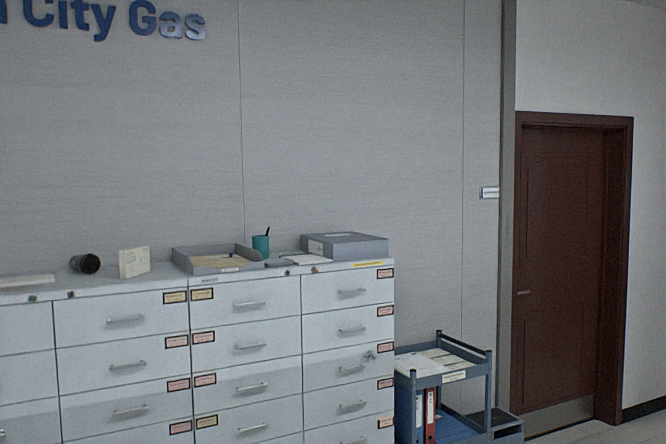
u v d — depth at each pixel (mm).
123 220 2219
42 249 2095
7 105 2004
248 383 2079
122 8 2152
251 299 2058
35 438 1763
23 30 2007
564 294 3620
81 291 1791
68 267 2141
